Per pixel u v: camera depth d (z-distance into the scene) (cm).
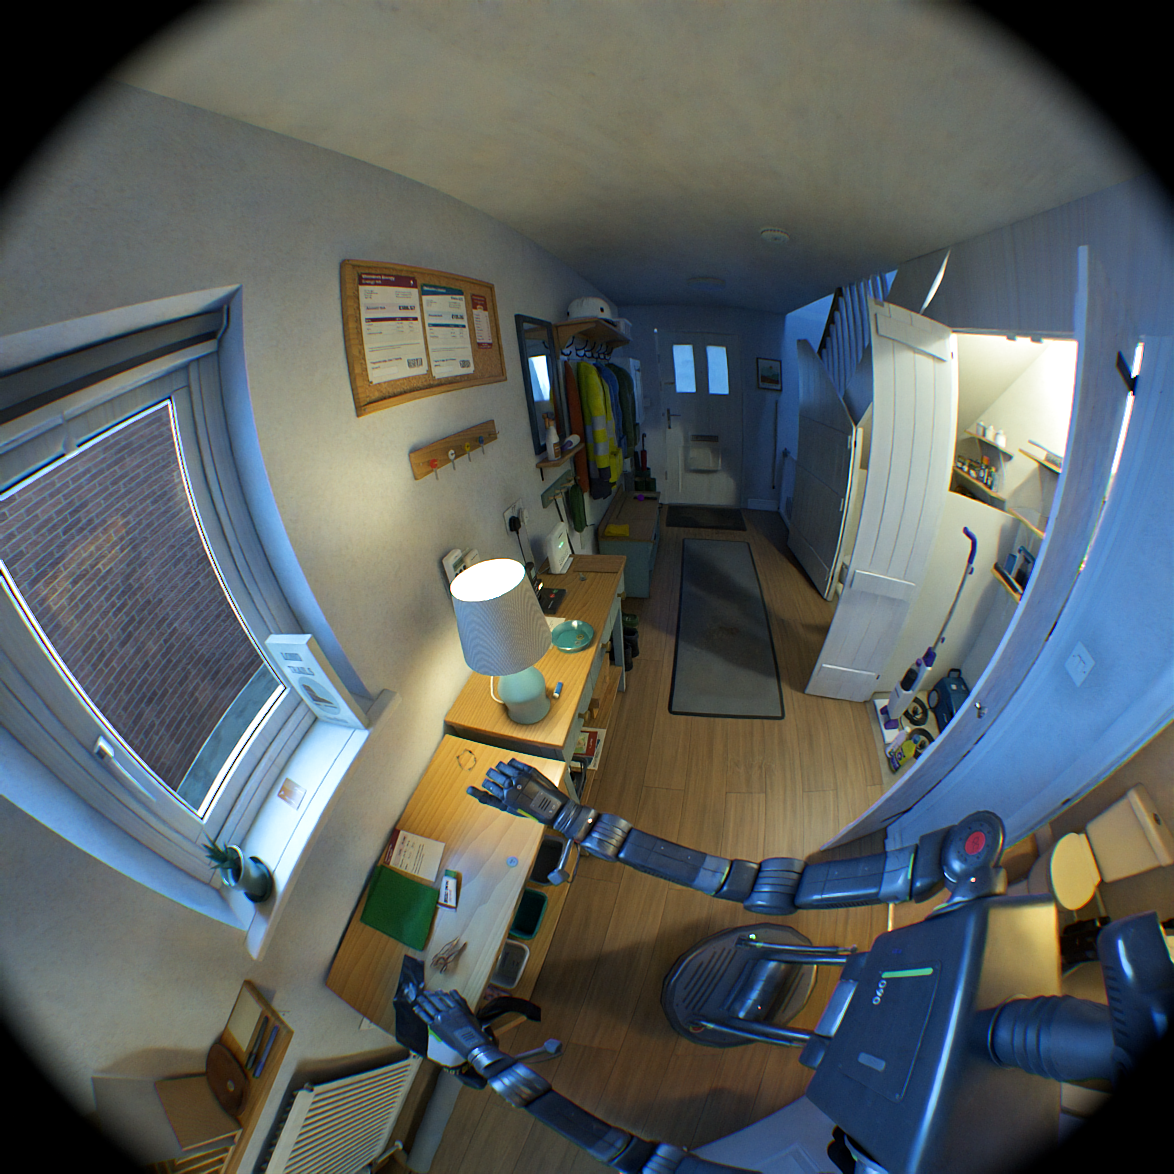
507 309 98.4
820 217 42.5
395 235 39.0
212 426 29.2
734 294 197.0
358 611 63.1
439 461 81.4
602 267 150.9
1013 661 33.3
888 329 59.1
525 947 70.5
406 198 32.8
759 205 50.0
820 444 207.3
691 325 273.7
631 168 40.2
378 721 62.8
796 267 103.1
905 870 20.2
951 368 51.0
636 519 261.1
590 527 222.8
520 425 124.6
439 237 52.3
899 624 122.8
